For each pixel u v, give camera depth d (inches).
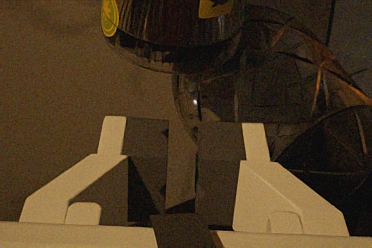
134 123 5.63
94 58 13.09
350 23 16.16
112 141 5.38
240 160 5.26
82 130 14.20
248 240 3.96
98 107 13.99
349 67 17.31
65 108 13.57
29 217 4.46
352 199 18.02
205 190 5.43
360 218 18.20
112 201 5.22
